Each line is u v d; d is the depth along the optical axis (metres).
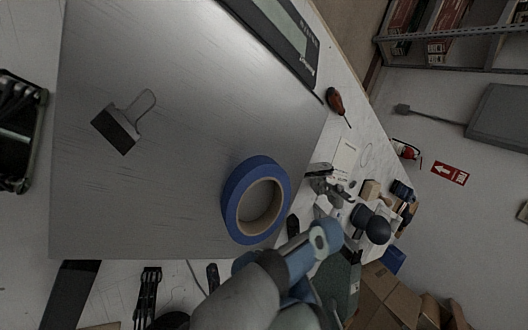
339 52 0.315
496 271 0.995
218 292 0.053
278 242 0.427
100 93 0.122
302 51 0.229
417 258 1.362
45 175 0.156
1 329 0.176
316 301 0.065
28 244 0.166
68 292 0.168
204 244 0.232
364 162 0.539
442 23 1.207
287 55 0.211
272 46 0.197
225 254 0.260
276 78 0.202
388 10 1.559
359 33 1.538
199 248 0.229
